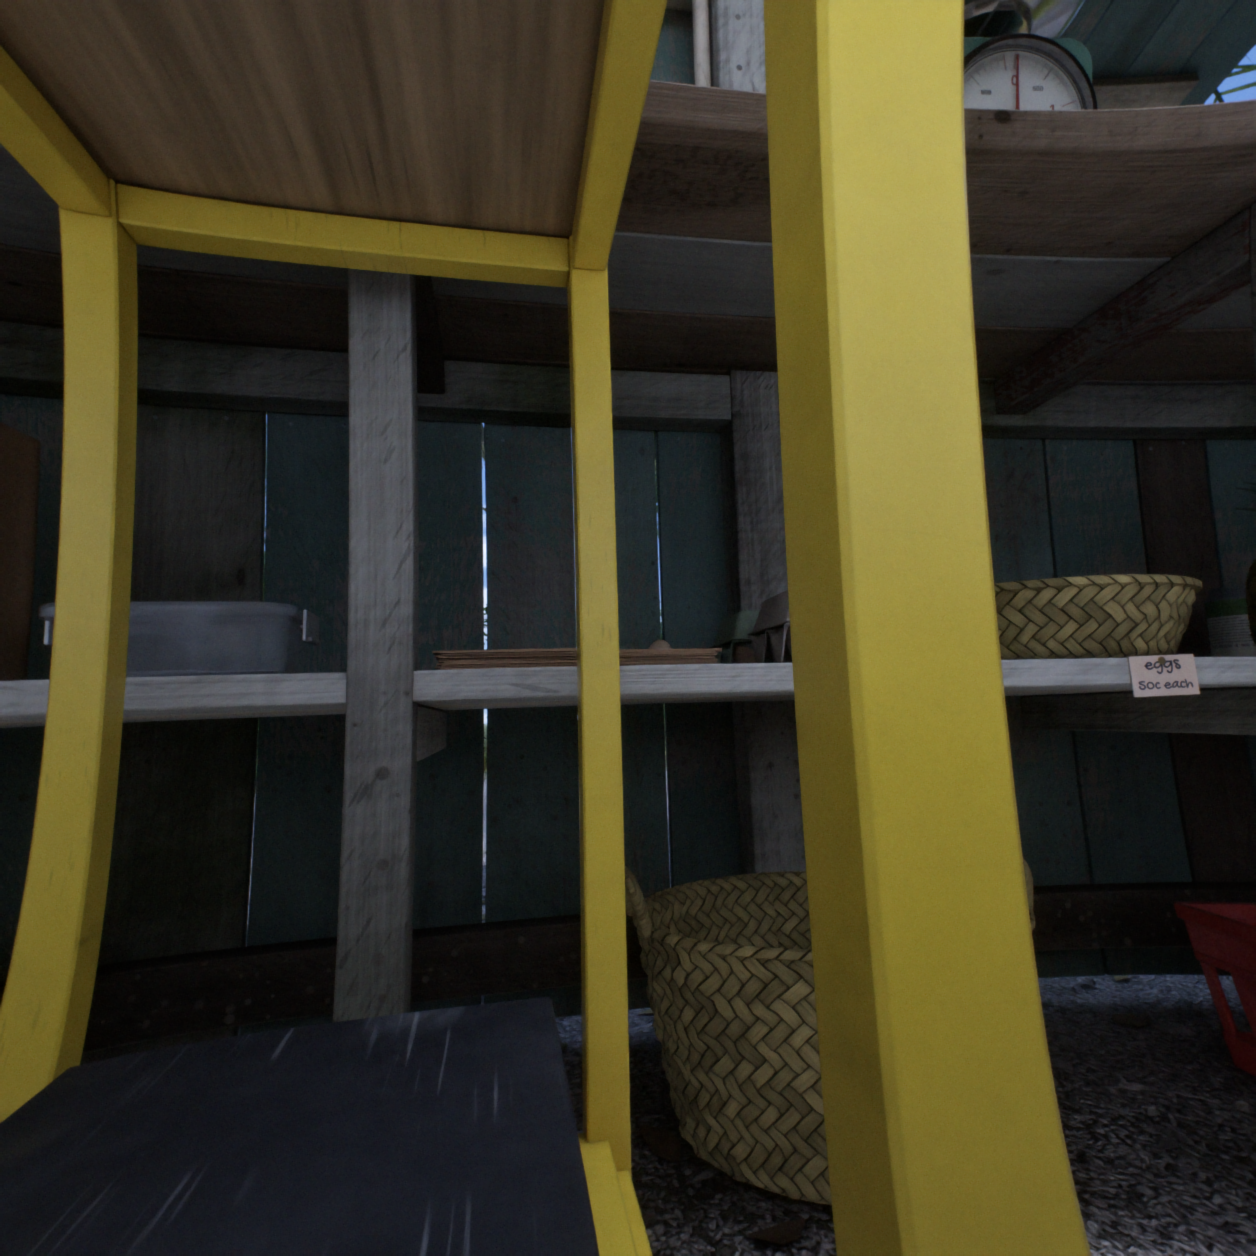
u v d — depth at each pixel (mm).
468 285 916
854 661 133
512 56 443
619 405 1121
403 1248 263
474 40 434
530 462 1148
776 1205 714
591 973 525
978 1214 123
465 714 1085
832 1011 142
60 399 1054
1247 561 1328
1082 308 1027
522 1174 294
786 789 1082
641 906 781
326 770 1046
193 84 468
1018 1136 126
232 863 1013
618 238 836
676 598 1158
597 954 527
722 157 726
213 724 1031
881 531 136
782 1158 708
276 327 1007
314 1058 404
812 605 148
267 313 974
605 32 409
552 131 495
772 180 169
